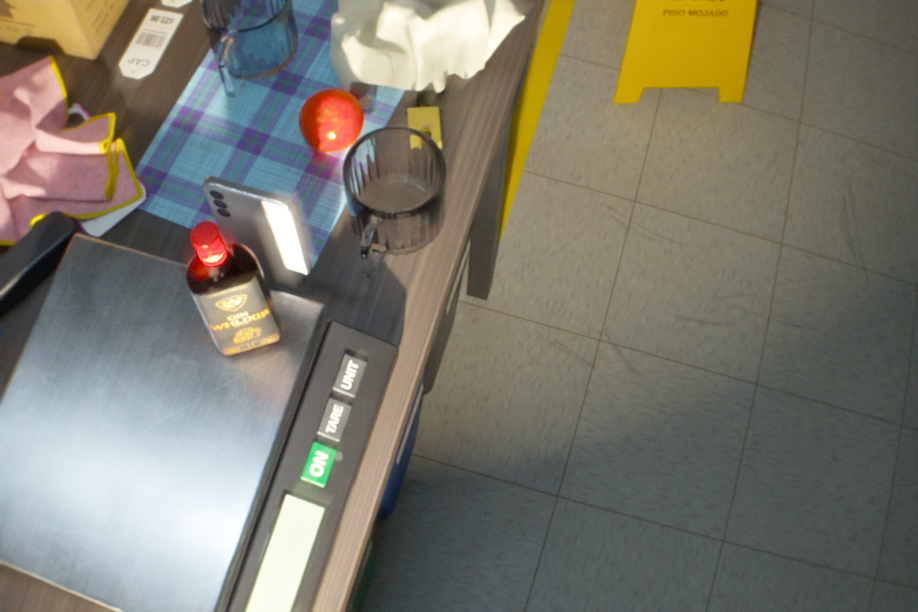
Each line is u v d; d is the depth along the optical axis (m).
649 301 1.895
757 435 1.796
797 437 1.794
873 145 2.038
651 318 1.882
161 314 0.843
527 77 2.087
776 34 2.146
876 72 2.114
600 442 1.792
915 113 2.074
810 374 1.841
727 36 1.927
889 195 1.991
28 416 0.807
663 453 1.784
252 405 0.813
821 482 1.761
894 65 2.124
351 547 0.829
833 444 1.788
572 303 1.893
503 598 1.686
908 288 1.910
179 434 0.803
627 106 2.062
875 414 1.810
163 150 0.972
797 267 1.925
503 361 1.849
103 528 0.772
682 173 2.002
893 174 2.011
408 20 0.946
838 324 1.880
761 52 2.125
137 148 0.975
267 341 0.817
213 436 0.803
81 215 0.932
